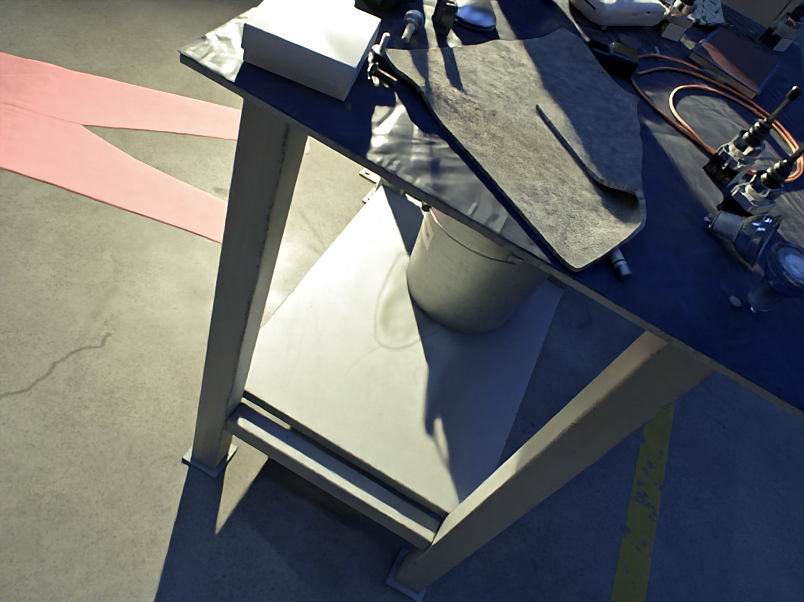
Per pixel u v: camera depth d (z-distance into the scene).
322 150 1.747
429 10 0.650
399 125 0.509
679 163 0.618
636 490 1.377
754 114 0.753
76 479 1.037
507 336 1.227
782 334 0.499
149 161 1.521
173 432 1.137
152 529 1.027
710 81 0.768
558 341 1.581
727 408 1.625
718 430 1.566
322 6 0.520
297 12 0.502
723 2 1.096
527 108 0.581
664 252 0.517
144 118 1.600
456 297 1.115
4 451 1.028
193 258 1.386
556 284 1.364
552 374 1.507
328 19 0.510
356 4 0.610
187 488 1.085
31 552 0.954
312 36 0.487
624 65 0.683
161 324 1.262
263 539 1.073
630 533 1.305
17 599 0.912
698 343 0.460
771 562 1.371
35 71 1.580
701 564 1.313
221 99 1.746
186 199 1.479
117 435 1.102
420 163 0.487
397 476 0.975
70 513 1.004
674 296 0.485
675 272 0.505
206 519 1.063
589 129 0.586
